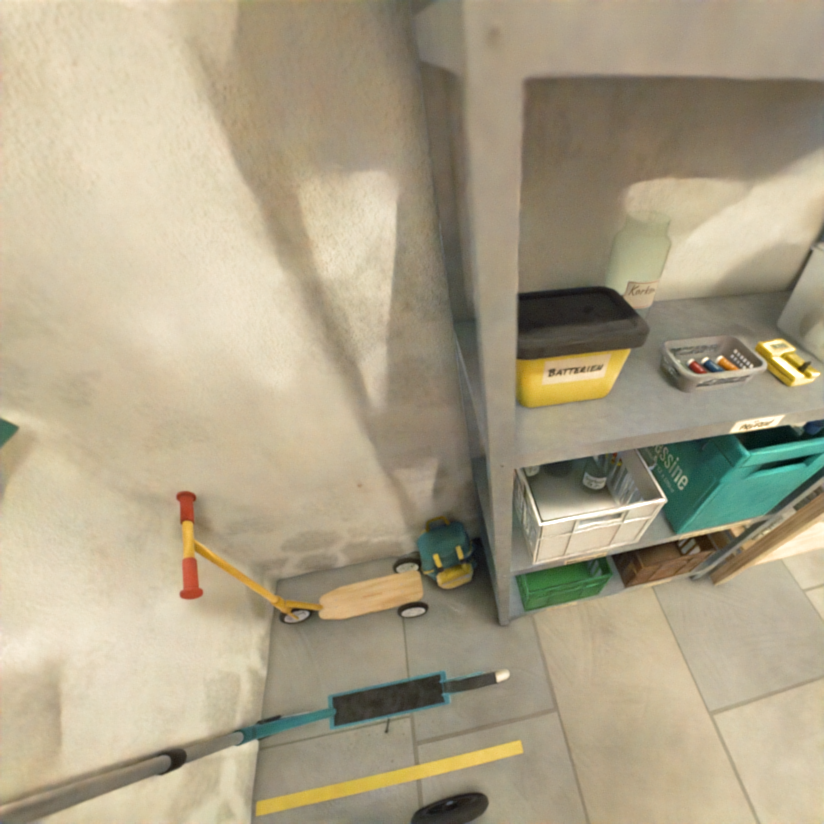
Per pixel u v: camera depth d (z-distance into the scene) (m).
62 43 0.311
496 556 0.728
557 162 0.487
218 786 0.893
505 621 1.229
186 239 0.463
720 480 0.674
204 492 0.896
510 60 0.168
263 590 1.017
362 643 1.244
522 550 0.859
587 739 1.077
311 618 1.294
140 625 0.774
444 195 0.486
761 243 0.655
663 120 0.469
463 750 1.064
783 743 1.055
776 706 1.114
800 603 1.308
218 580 1.067
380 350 0.685
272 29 0.335
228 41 0.334
